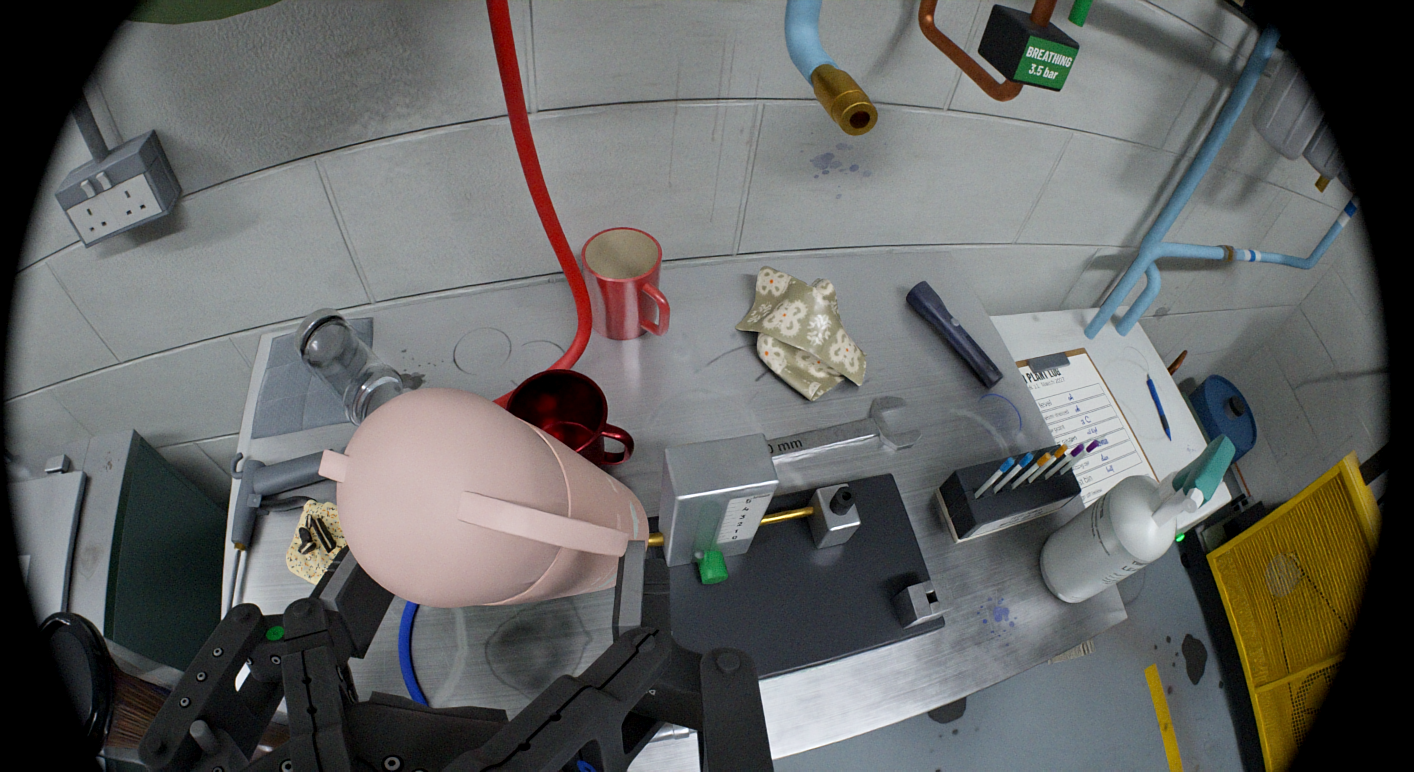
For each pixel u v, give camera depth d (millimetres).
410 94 467
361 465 129
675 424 619
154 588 529
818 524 513
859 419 641
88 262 443
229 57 358
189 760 80
